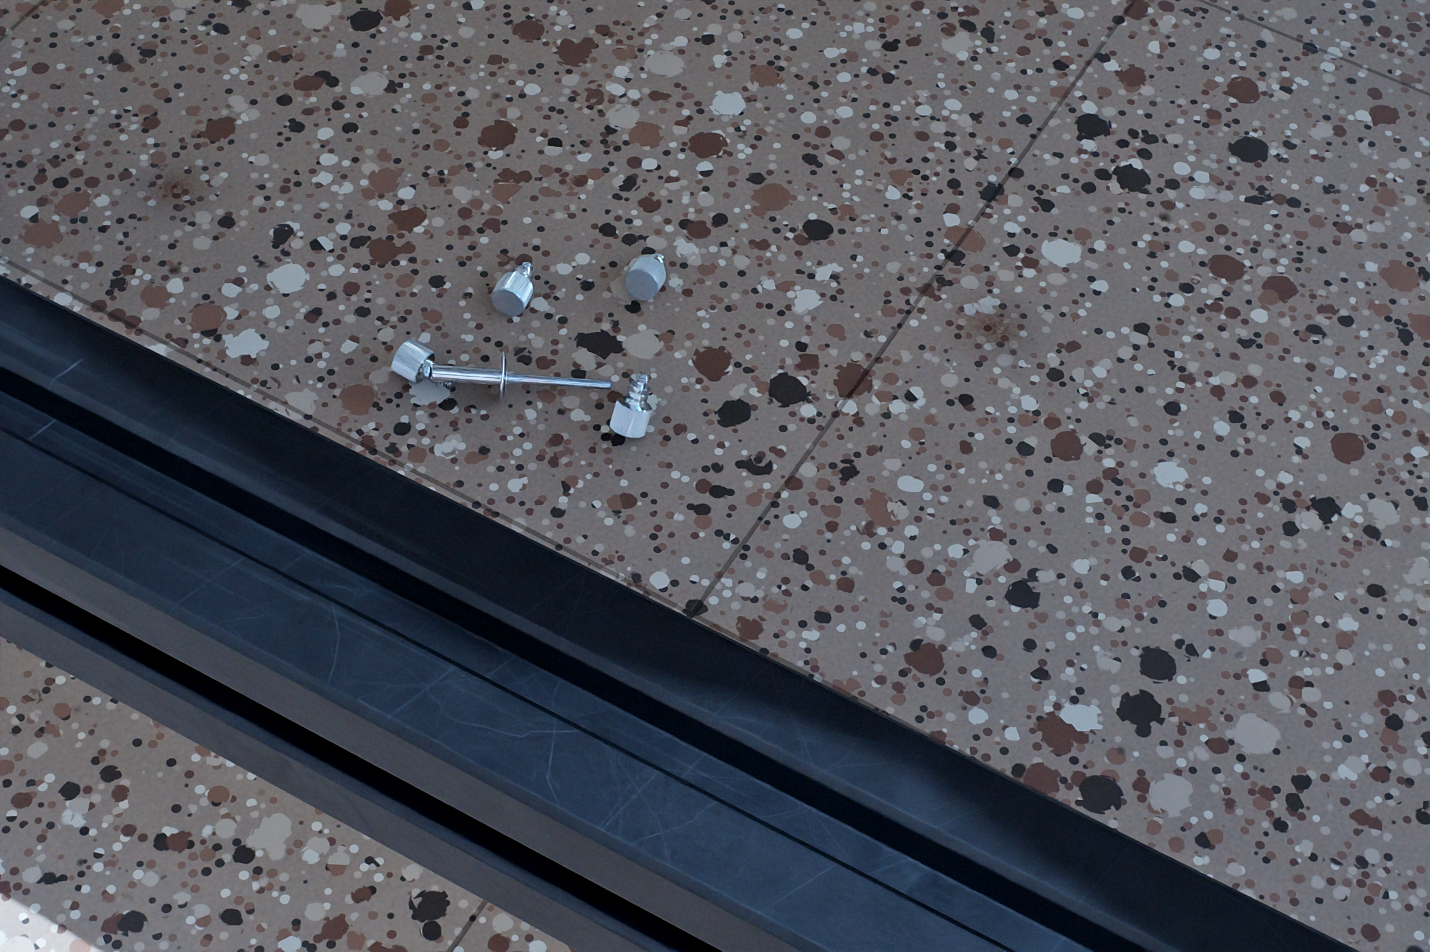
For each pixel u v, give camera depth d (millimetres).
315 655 424
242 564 434
